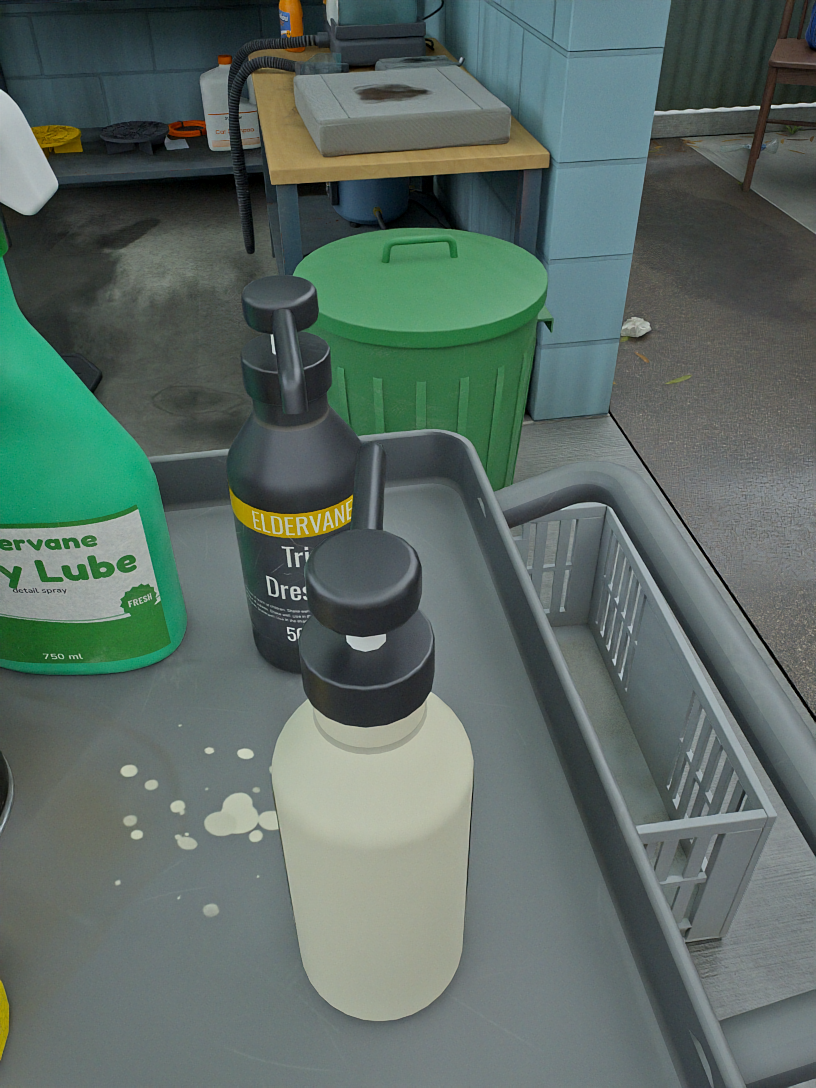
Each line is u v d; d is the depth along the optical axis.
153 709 0.440
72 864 0.376
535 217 1.909
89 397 0.390
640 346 2.501
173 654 0.468
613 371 2.146
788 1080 0.284
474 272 1.514
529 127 1.967
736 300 2.727
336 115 1.786
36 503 0.388
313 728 0.258
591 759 0.371
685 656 1.212
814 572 1.765
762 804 1.032
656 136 4.036
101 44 3.274
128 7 3.219
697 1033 0.293
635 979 0.337
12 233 3.190
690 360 2.436
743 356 2.452
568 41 1.682
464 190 2.621
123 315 2.672
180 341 2.541
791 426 2.177
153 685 0.452
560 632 1.623
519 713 0.437
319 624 0.249
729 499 1.951
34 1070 0.315
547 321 1.641
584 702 1.497
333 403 1.581
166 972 0.341
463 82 1.991
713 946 1.190
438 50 2.580
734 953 1.182
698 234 3.144
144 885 0.368
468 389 1.495
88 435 0.384
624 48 1.704
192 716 0.437
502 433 1.621
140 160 3.097
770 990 1.145
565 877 0.370
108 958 0.345
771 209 3.332
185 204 3.411
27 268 2.948
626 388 2.322
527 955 0.345
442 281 1.485
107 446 0.391
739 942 1.194
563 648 1.592
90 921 0.357
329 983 0.315
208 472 0.550
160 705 0.442
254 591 0.429
